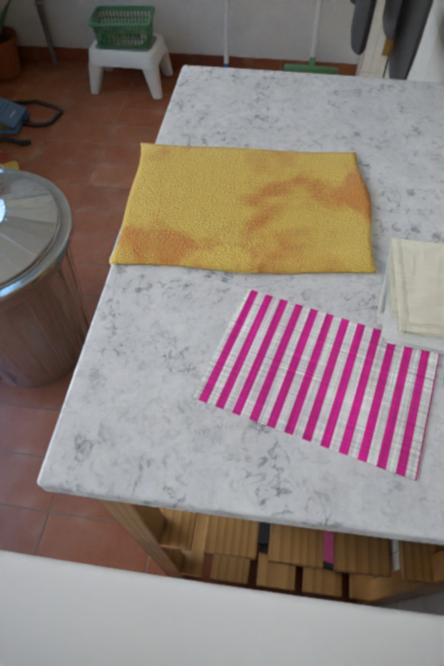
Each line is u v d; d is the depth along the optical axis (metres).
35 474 1.278
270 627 0.360
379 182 0.615
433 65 1.117
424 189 0.607
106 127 2.159
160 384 0.455
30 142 2.079
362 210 0.578
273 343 0.478
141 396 0.448
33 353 1.255
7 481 1.268
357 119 0.694
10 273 1.015
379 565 0.698
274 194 0.598
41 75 2.424
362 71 2.238
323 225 0.566
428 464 0.409
